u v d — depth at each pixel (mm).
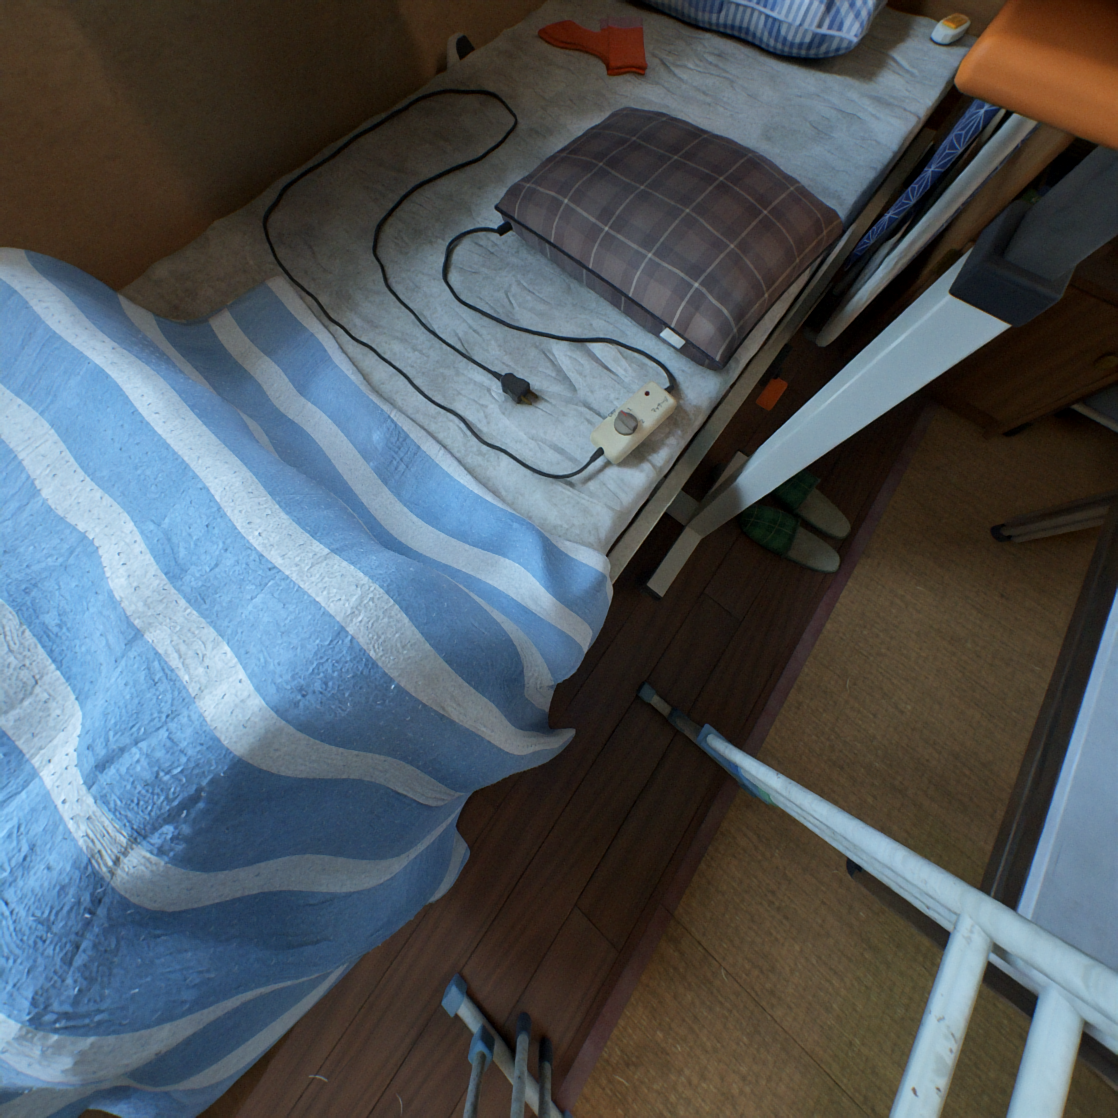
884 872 272
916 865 218
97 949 168
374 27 615
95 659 211
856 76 644
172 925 193
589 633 380
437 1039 552
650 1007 562
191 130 525
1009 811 483
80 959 163
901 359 277
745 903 600
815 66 658
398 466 397
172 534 235
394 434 398
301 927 243
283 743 204
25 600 220
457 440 426
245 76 535
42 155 446
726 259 389
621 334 472
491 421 432
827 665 712
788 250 408
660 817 637
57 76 425
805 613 743
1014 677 704
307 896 252
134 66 460
